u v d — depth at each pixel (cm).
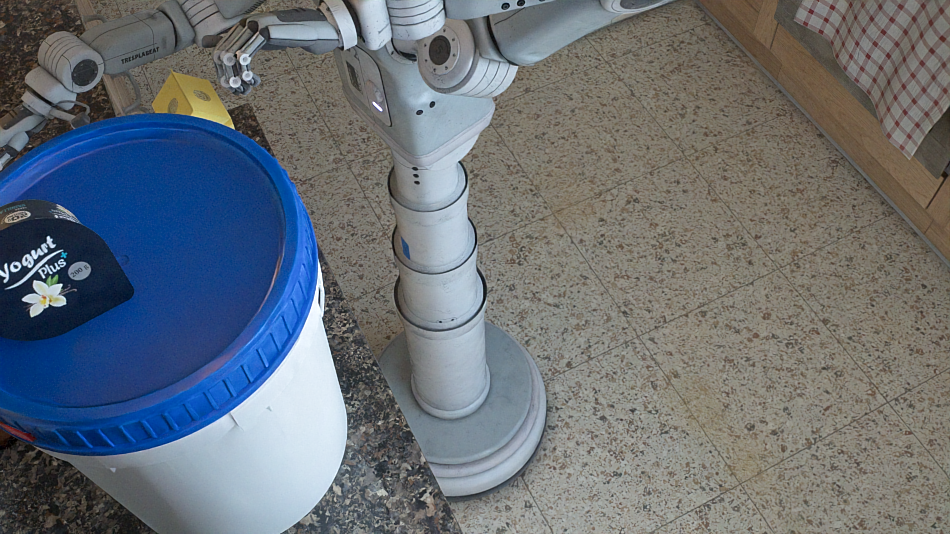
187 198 74.8
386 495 97.0
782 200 230.3
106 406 62.8
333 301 110.8
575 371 205.4
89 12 213.8
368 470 98.6
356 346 107.2
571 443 195.8
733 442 194.7
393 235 146.2
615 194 233.0
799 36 221.3
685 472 191.3
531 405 187.5
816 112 241.5
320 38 70.6
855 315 211.0
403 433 100.9
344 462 99.2
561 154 240.9
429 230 133.2
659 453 193.9
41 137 126.2
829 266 218.8
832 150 239.0
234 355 64.8
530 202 232.4
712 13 267.5
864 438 194.1
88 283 66.7
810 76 227.7
